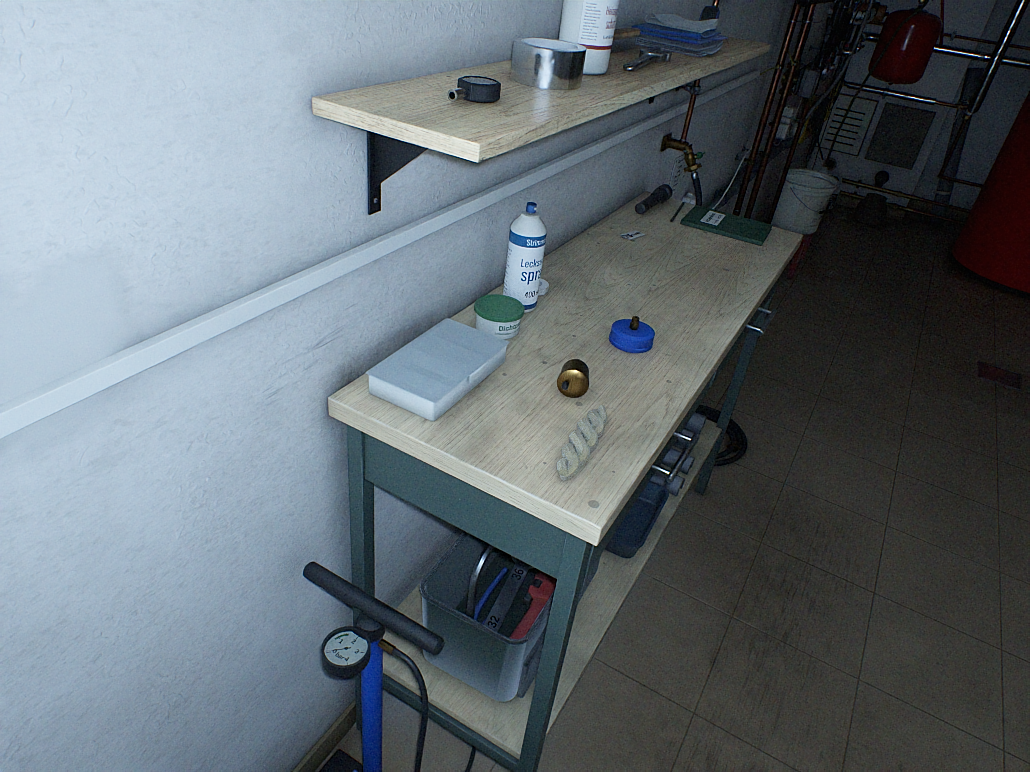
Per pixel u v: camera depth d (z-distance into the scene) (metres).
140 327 0.720
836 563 2.127
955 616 2.006
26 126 0.561
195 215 0.729
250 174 0.771
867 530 2.264
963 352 3.385
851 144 4.914
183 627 0.950
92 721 0.866
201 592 0.956
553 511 0.904
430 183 1.075
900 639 1.917
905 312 3.695
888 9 4.483
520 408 1.066
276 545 1.068
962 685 1.817
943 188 4.810
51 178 0.592
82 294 0.651
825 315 3.557
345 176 0.904
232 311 0.798
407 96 0.853
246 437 0.921
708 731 1.634
